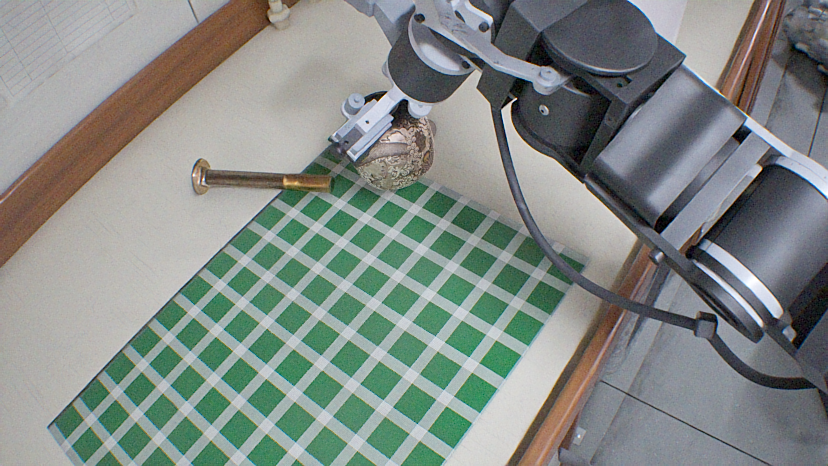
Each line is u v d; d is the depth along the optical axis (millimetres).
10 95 588
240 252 609
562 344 508
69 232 664
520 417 475
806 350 240
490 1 322
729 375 1360
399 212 614
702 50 719
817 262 261
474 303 540
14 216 638
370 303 554
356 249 593
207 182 650
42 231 672
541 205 601
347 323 544
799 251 258
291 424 491
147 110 749
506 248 571
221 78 802
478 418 478
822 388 255
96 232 658
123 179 706
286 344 538
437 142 671
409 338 527
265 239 615
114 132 718
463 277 558
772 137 277
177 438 493
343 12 861
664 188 276
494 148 655
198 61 786
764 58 1281
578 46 284
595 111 311
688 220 288
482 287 549
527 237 575
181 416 506
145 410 513
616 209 303
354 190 640
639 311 344
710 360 1391
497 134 379
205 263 609
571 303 531
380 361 517
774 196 267
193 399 515
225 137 724
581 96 302
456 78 395
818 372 235
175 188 682
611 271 545
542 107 322
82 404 522
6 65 569
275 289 576
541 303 531
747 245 266
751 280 263
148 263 619
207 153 711
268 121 731
